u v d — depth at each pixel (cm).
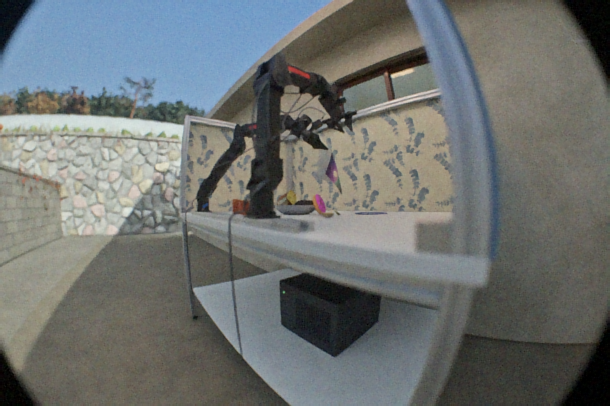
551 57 37.4
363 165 131.6
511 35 53.5
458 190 15.7
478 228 14.1
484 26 65.2
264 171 44.4
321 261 30.4
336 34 142.5
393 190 115.8
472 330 81.6
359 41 139.9
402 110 108.2
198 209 87.1
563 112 41.6
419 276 18.4
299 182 180.1
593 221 31.0
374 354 63.7
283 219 44.4
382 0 97.1
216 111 294.6
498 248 77.5
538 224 59.7
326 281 88.2
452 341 15.2
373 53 131.8
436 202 95.9
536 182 60.7
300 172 179.1
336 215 89.6
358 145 134.1
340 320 65.8
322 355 66.5
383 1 97.9
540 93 50.8
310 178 169.8
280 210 98.9
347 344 69.9
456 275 15.4
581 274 33.9
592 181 31.5
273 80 47.1
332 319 66.4
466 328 84.8
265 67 53.5
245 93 248.3
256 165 50.4
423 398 16.3
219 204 144.9
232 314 97.9
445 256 16.6
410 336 70.9
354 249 24.9
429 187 98.9
